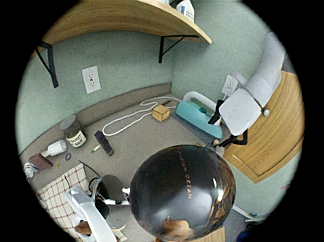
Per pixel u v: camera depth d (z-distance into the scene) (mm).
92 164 224
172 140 348
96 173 197
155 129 385
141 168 117
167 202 60
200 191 60
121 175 222
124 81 403
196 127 397
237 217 349
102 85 331
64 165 176
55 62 104
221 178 68
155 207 59
